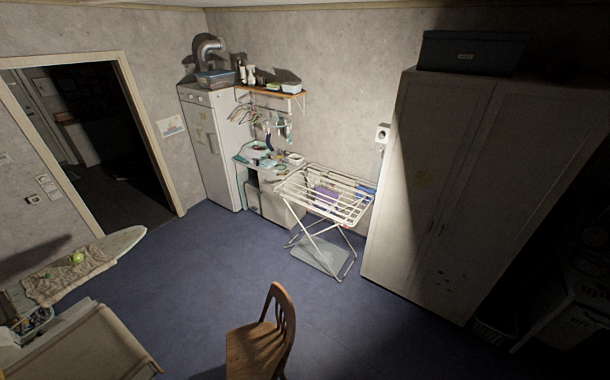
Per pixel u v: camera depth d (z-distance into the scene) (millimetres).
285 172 2785
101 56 2179
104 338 1287
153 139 2783
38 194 2121
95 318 1371
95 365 1186
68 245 2421
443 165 1577
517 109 1244
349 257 2866
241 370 1560
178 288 2508
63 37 1957
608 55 1363
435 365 1962
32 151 2009
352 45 2094
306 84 2525
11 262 2110
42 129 4221
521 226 1489
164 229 3223
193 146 3225
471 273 1832
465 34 1304
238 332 1748
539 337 1880
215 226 3281
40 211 2166
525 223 1469
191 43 2819
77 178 4223
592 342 1744
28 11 1772
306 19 2210
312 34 2243
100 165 4646
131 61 2388
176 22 2618
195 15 2760
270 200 3049
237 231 3206
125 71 2363
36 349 1239
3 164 1891
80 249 1842
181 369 1922
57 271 1681
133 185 4087
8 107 1824
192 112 2862
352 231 3163
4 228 2011
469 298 1947
